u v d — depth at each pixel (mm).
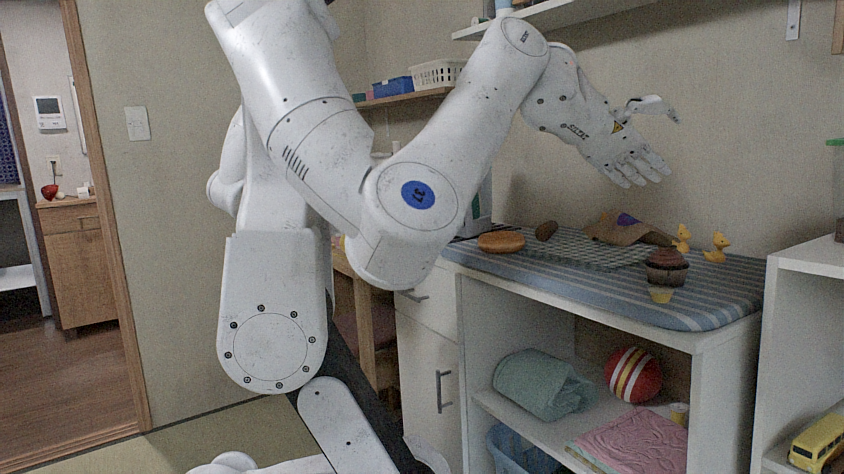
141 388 1912
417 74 1607
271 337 726
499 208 1596
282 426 1919
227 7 479
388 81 1759
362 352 1463
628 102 692
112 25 1714
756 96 926
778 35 883
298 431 1880
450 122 491
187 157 1890
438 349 1240
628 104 689
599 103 662
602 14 1150
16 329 3166
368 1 2115
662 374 1152
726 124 978
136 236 1839
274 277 710
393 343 1596
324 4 489
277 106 438
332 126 429
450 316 1169
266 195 720
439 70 1502
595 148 719
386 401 2052
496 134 516
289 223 702
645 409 1046
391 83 1741
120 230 1810
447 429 1263
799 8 847
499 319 1216
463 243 1195
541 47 602
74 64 1672
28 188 2974
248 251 700
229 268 702
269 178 728
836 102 828
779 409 721
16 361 2676
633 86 1134
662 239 1030
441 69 1531
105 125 1743
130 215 1820
